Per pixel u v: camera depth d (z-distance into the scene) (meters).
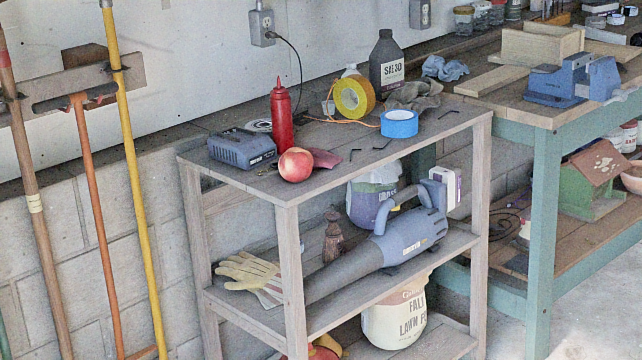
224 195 2.391
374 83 2.573
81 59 2.052
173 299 2.431
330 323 2.228
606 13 3.335
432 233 2.479
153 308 2.346
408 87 2.434
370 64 2.561
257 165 2.174
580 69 2.448
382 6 2.850
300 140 2.334
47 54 2.080
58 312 2.127
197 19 2.353
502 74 2.704
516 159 3.497
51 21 2.065
